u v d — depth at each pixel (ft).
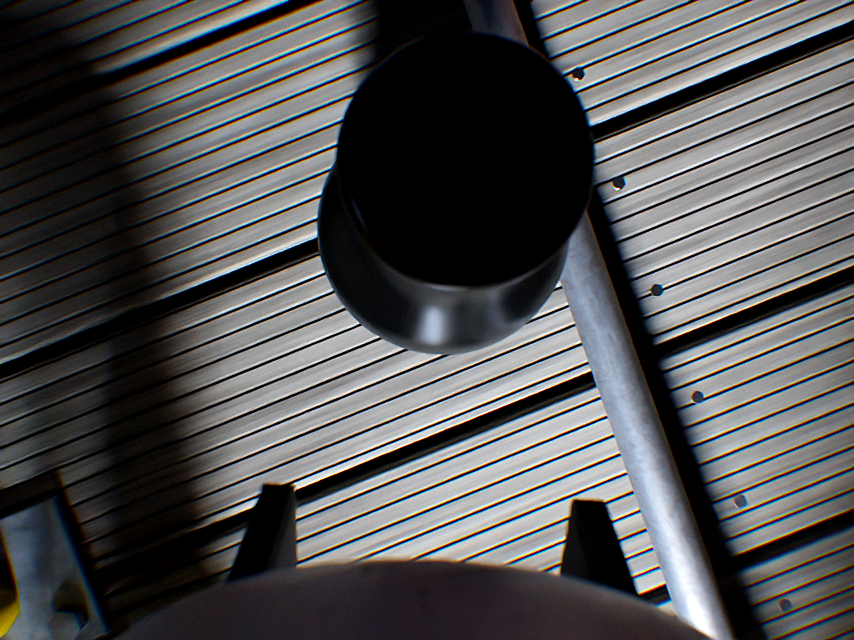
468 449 1.185
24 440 1.180
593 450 1.187
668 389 1.185
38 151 1.168
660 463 1.044
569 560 0.286
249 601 0.176
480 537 1.189
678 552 1.041
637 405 1.045
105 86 1.169
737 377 1.186
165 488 1.183
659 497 1.043
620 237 1.179
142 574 1.186
